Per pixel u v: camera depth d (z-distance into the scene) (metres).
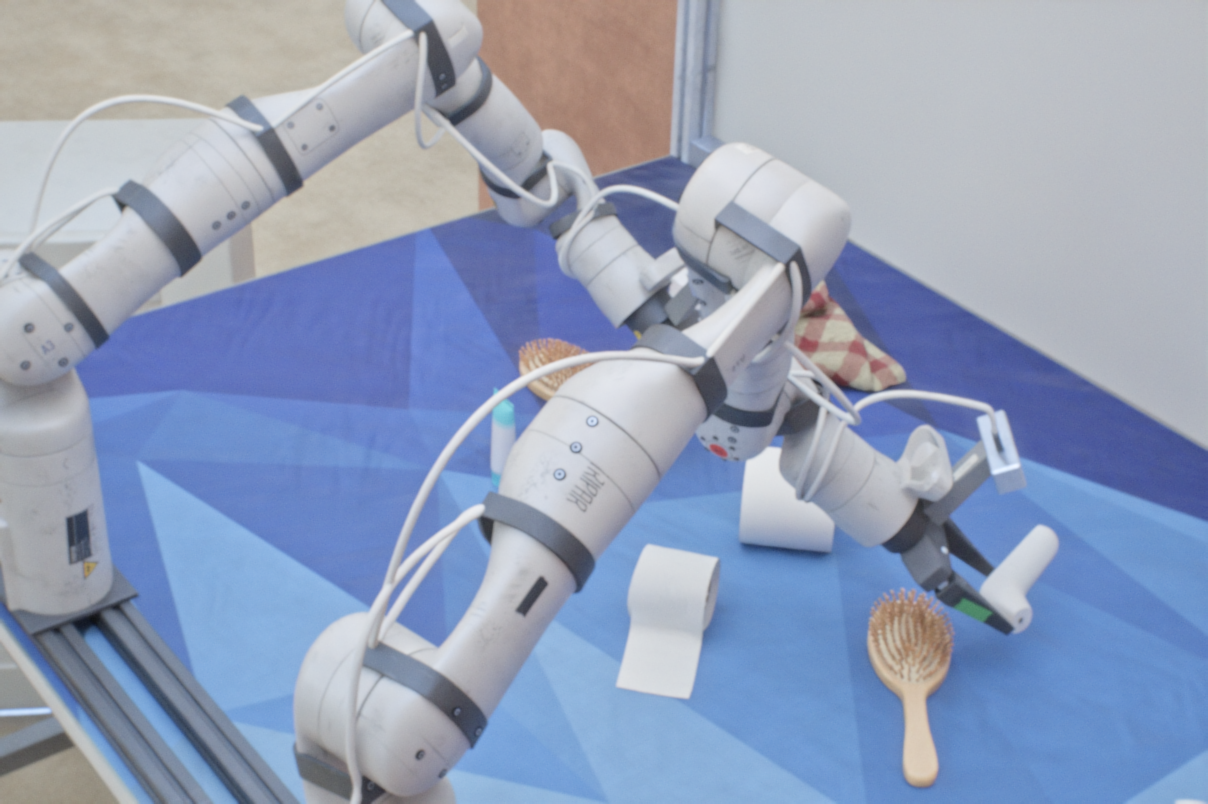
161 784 1.597
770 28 2.496
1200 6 1.949
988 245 2.298
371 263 2.404
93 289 1.611
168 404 2.126
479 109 1.852
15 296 1.589
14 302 1.587
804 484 1.677
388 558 1.909
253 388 2.158
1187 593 1.903
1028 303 2.274
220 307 2.303
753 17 2.517
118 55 4.776
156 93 4.597
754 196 1.336
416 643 1.241
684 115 2.635
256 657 1.779
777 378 1.561
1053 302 2.241
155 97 1.609
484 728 1.256
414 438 2.086
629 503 1.286
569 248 1.988
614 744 1.698
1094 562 1.940
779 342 1.372
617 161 2.990
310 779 1.264
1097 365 2.216
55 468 1.684
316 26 4.970
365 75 1.673
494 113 1.860
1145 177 2.074
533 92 3.119
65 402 1.685
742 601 1.870
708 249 1.356
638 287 1.973
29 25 4.916
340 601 1.851
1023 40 2.154
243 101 1.665
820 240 1.335
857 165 2.443
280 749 1.680
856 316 2.333
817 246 1.335
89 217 2.443
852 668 1.793
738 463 2.066
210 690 1.740
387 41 1.694
